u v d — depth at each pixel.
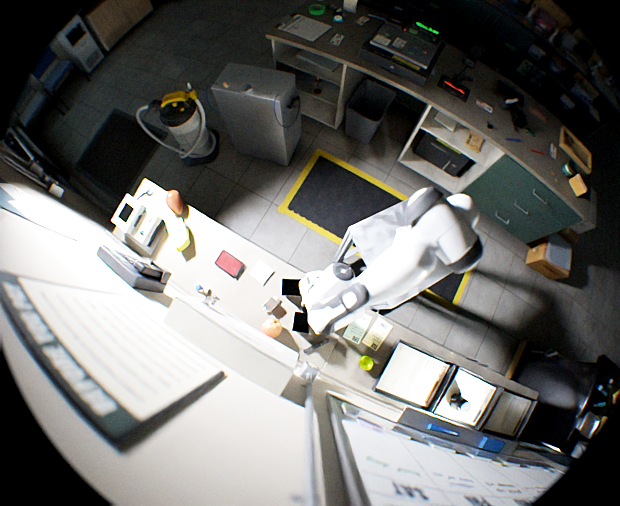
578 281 2.280
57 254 0.510
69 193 1.417
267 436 0.416
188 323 0.685
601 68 1.907
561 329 2.169
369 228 1.333
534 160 1.480
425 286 1.288
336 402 0.822
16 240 0.361
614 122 2.943
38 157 1.728
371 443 0.568
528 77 2.700
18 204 0.499
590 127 2.477
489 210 2.139
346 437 0.547
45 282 0.347
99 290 0.548
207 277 1.282
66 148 2.370
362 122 2.169
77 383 0.218
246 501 0.218
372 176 2.389
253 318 1.254
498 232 2.340
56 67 2.110
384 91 2.191
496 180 1.788
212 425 0.356
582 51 1.834
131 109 2.477
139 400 0.287
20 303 0.234
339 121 2.305
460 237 0.630
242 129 1.998
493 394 1.201
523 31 2.006
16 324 0.196
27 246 0.392
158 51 2.672
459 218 0.642
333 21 1.635
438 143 2.032
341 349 1.241
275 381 0.666
